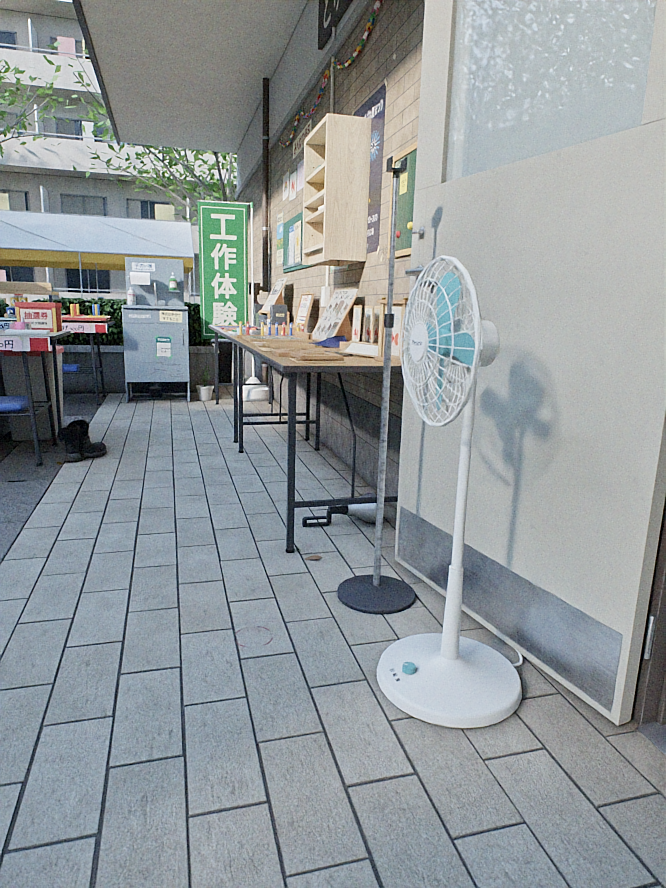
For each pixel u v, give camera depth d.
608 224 1.236
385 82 2.667
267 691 1.398
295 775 1.151
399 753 1.216
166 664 1.491
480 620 1.708
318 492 2.906
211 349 5.974
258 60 5.008
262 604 1.803
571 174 1.313
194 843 0.999
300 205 4.407
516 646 1.577
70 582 1.907
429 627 1.700
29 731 1.247
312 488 2.967
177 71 5.298
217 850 0.988
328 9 3.432
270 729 1.273
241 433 3.609
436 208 1.767
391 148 2.626
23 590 1.846
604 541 1.299
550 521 1.438
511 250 1.497
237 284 5.499
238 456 3.549
